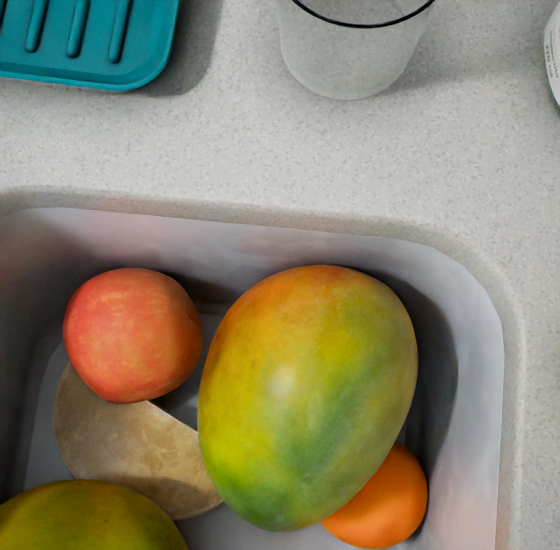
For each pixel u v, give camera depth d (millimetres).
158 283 538
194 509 563
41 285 569
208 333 615
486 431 485
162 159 464
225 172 462
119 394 536
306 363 473
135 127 467
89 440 573
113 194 461
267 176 462
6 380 575
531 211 460
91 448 572
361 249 506
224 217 478
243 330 497
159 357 525
